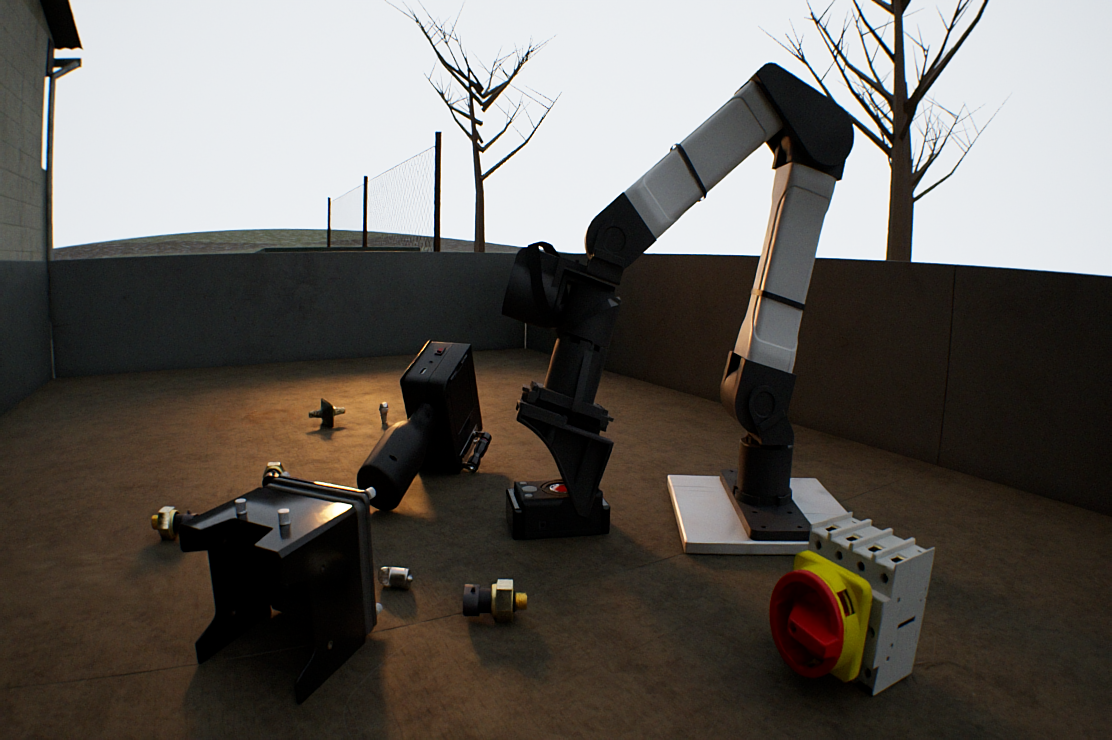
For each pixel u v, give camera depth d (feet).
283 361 5.688
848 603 1.236
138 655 1.299
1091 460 2.206
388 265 6.083
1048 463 2.389
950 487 2.590
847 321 3.385
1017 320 2.503
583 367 2.133
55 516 1.991
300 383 4.702
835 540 1.373
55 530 1.880
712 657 1.454
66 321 4.636
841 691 1.288
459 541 2.096
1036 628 1.431
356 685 1.311
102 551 1.784
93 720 1.055
